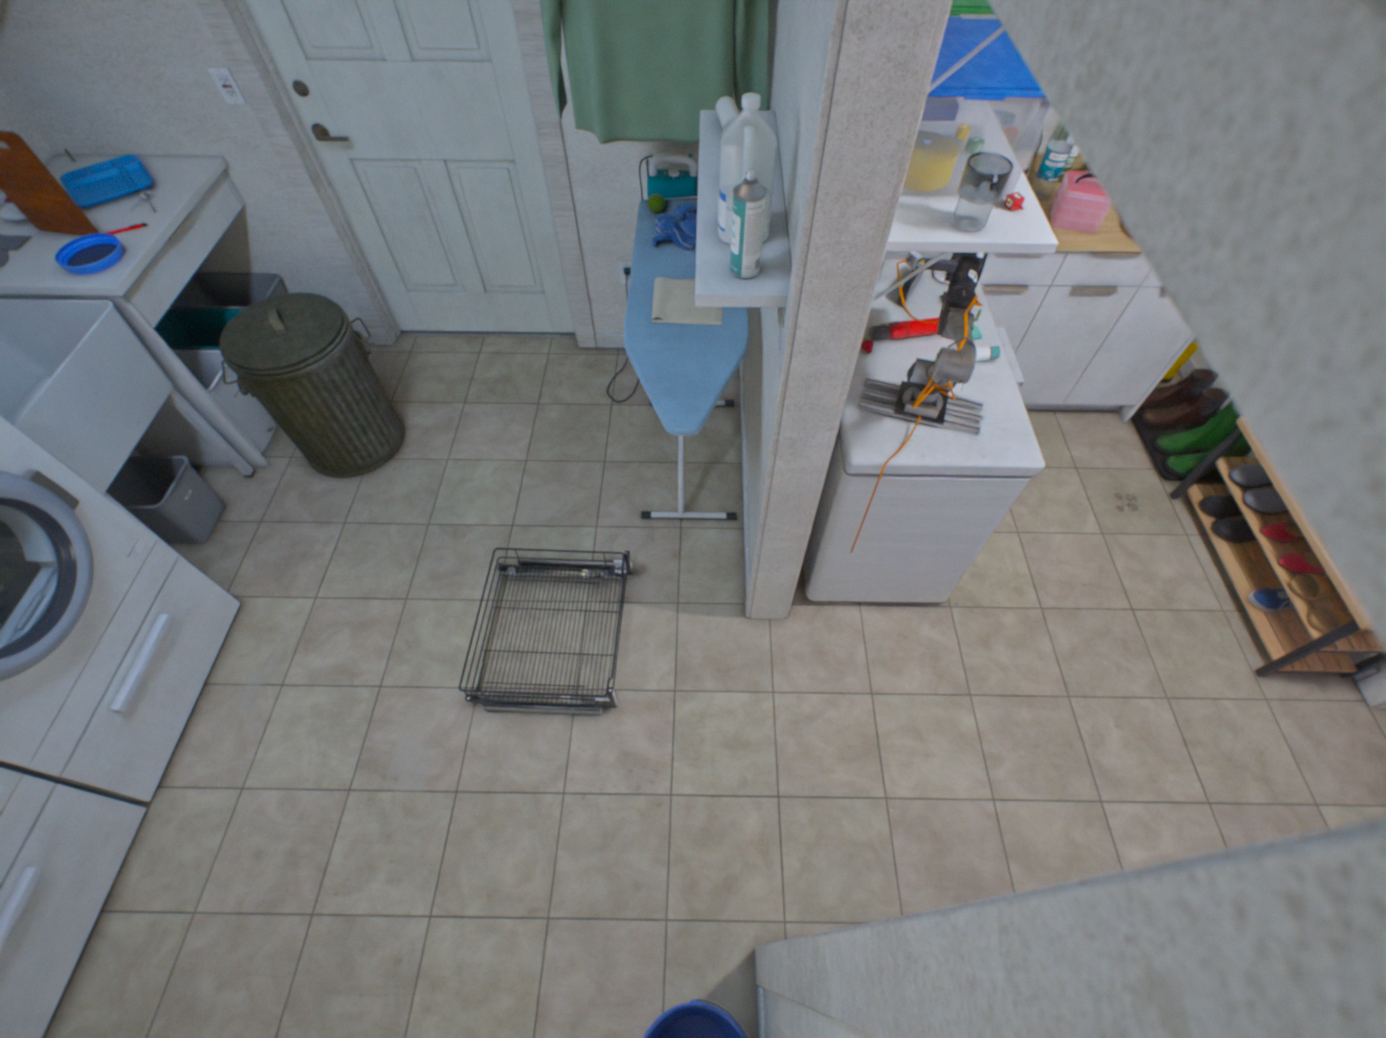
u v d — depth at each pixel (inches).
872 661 90.69
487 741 84.26
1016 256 89.23
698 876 75.76
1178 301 8.91
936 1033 17.47
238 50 85.35
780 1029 54.36
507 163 101.32
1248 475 94.90
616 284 115.05
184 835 77.88
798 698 87.68
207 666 88.26
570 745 84.04
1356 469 6.45
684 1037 67.38
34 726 65.42
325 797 80.35
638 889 74.99
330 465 105.69
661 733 84.96
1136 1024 9.56
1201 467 100.32
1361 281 6.43
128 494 96.32
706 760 83.09
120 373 82.32
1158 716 86.59
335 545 100.81
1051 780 81.96
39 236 85.37
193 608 85.68
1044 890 13.33
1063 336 100.50
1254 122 7.72
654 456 111.17
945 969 16.91
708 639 92.39
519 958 71.23
